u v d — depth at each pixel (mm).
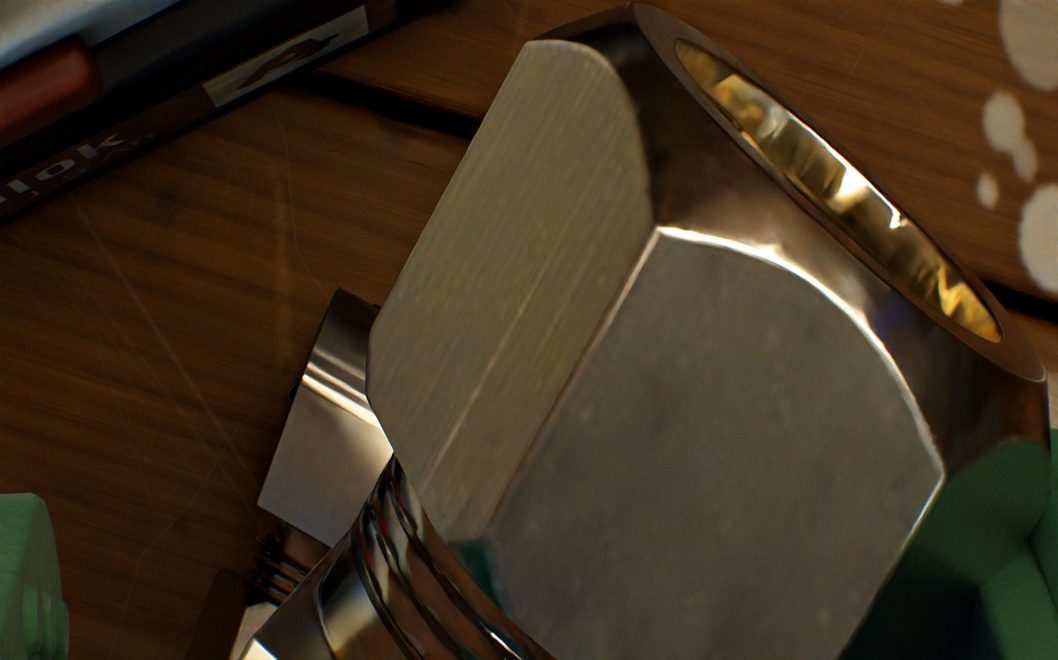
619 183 130
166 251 425
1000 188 429
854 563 129
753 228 127
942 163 429
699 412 128
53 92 346
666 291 127
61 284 424
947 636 140
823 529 129
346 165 426
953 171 429
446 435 134
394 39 427
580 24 138
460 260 138
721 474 128
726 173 128
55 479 423
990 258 429
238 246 425
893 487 128
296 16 374
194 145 425
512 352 132
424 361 137
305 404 370
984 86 429
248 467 424
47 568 155
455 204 139
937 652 140
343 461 369
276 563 372
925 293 147
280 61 400
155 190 425
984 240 429
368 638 137
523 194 135
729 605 129
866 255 130
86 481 423
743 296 127
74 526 423
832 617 129
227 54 376
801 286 127
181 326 424
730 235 127
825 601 129
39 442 423
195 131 425
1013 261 429
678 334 127
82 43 348
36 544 151
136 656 423
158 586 423
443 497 133
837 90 429
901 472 128
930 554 132
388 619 137
